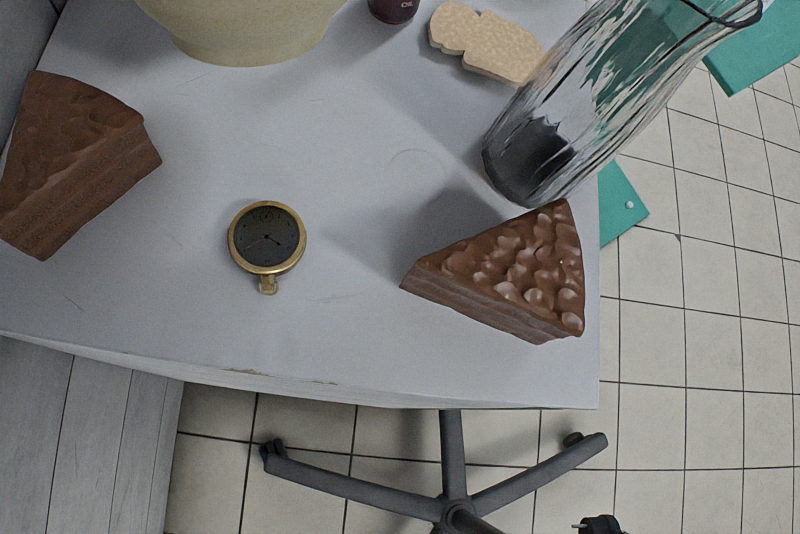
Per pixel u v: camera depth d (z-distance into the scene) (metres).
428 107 0.382
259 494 0.961
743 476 1.158
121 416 0.642
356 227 0.346
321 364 0.318
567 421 1.115
